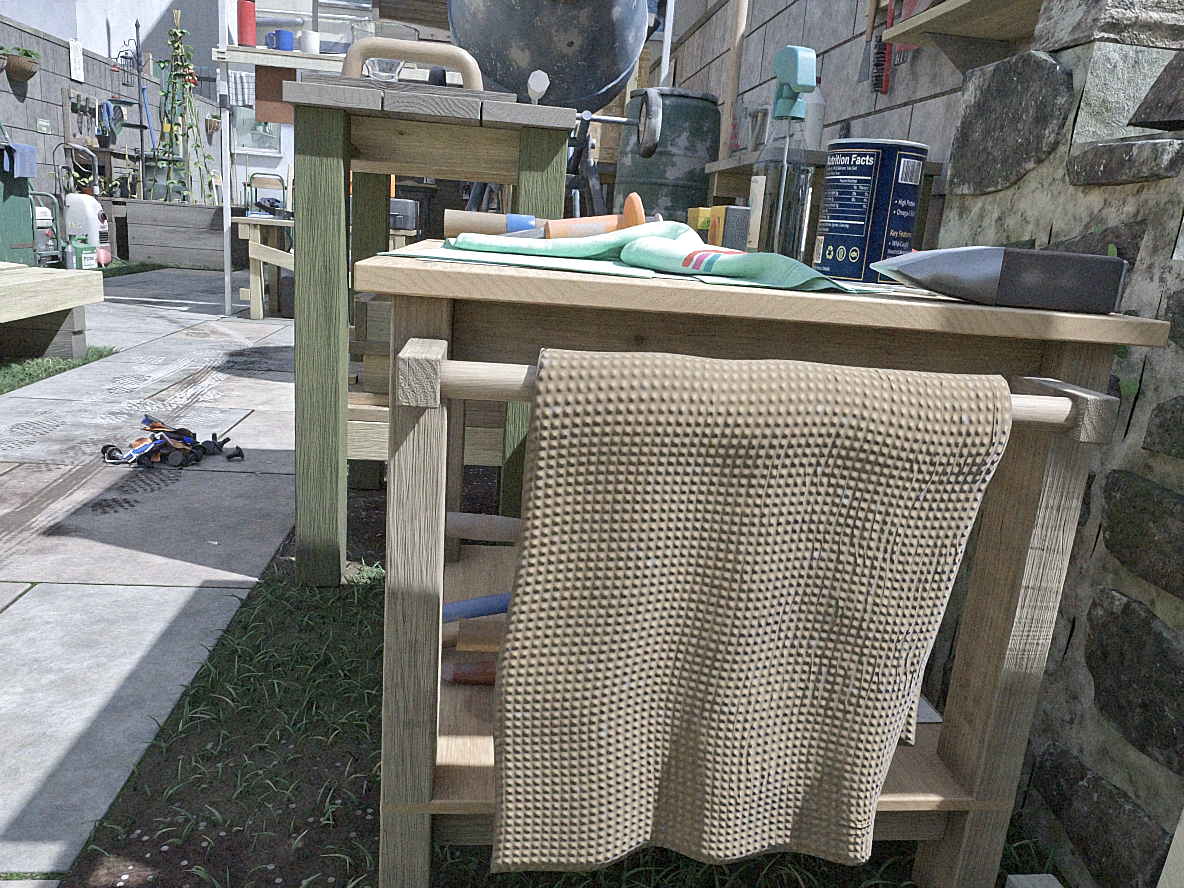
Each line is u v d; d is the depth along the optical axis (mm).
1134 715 726
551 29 2329
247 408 2326
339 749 881
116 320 3673
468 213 980
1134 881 705
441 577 605
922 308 563
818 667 550
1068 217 887
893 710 558
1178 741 677
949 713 730
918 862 768
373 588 1278
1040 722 850
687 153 3443
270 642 1093
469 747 704
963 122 1079
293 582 1290
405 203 3954
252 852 751
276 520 1531
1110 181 804
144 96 8024
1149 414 755
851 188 720
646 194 3497
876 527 524
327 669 1056
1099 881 749
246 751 888
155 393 2420
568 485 500
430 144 1203
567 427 488
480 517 999
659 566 515
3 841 736
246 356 3074
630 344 593
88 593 1197
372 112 1134
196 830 771
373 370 1308
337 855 742
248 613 1183
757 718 550
